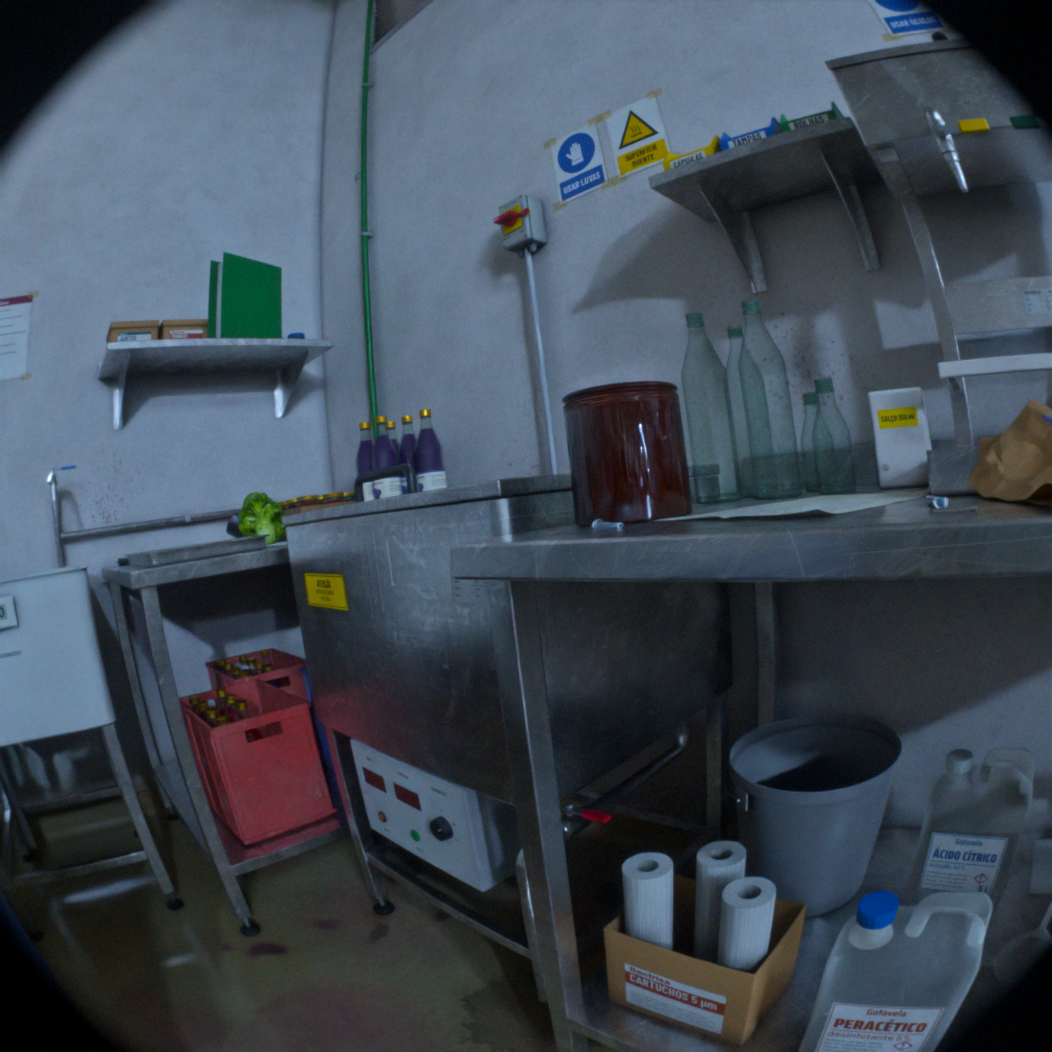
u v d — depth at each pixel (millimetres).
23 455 1362
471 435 1657
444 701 832
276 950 1005
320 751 1653
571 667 780
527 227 1330
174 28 1469
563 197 1324
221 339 1610
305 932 1089
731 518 528
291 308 2104
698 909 642
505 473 1583
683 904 741
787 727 978
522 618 605
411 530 831
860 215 860
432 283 1701
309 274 2153
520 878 789
